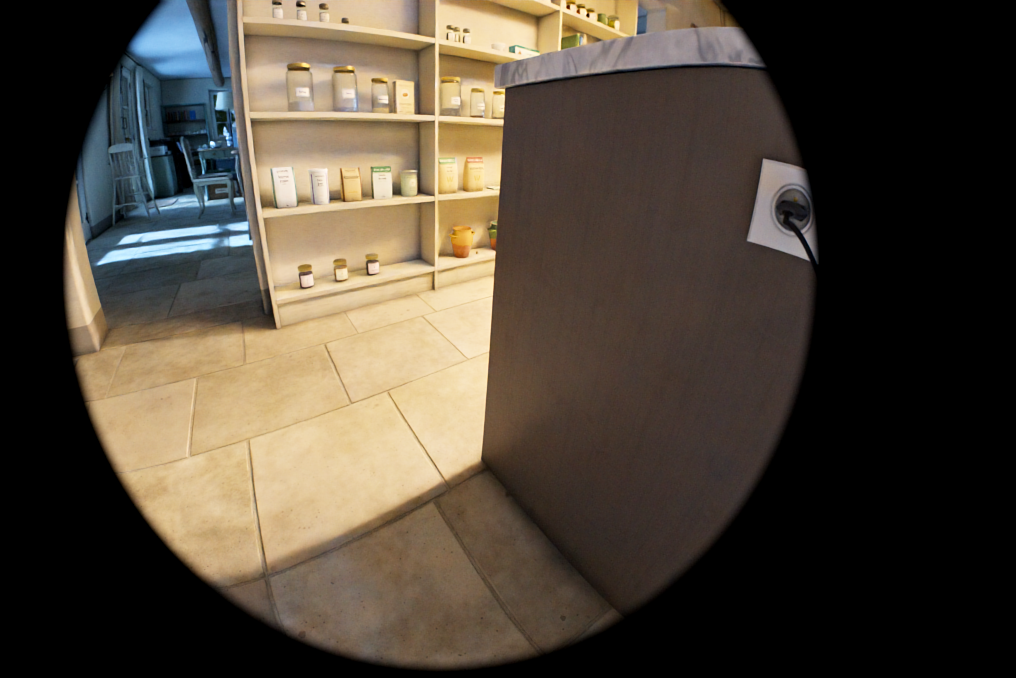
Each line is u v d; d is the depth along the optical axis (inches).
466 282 80.50
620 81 15.96
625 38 14.82
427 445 36.84
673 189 14.77
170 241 113.71
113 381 42.82
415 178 67.24
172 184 226.00
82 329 46.81
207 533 25.56
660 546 17.27
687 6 110.36
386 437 37.77
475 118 68.40
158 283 77.80
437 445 36.85
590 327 20.32
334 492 31.04
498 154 82.95
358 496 30.79
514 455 29.51
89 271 50.68
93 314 49.95
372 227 71.09
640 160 15.92
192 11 118.76
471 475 33.27
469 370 49.40
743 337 12.92
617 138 16.77
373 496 30.87
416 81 66.78
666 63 13.48
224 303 68.53
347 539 26.81
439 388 45.71
